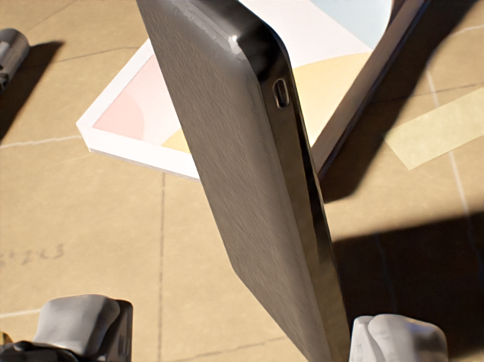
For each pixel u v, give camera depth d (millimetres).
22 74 459
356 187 359
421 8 421
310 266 252
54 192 394
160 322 334
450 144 363
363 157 369
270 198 235
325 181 364
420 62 400
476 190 344
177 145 370
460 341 302
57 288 356
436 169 356
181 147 368
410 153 364
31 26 487
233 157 243
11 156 416
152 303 341
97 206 382
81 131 396
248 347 319
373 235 341
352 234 343
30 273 364
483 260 322
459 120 371
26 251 373
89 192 389
